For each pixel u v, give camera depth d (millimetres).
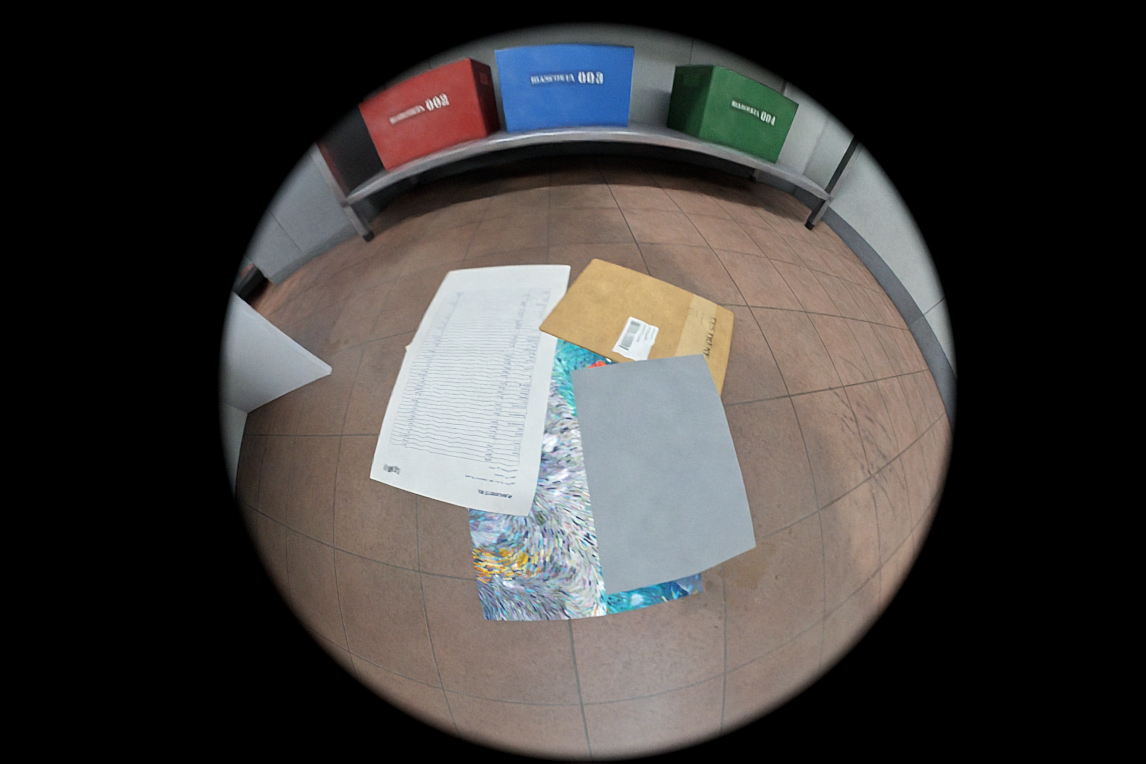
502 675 162
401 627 174
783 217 660
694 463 279
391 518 242
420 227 558
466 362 337
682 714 126
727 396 320
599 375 330
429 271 445
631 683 160
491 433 295
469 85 290
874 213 451
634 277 412
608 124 479
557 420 304
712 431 297
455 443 289
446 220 558
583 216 524
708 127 445
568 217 521
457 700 130
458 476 271
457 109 351
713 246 484
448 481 269
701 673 158
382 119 279
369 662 129
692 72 318
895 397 318
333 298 445
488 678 157
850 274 535
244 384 215
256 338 171
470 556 232
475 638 184
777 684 123
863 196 465
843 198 585
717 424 301
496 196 612
